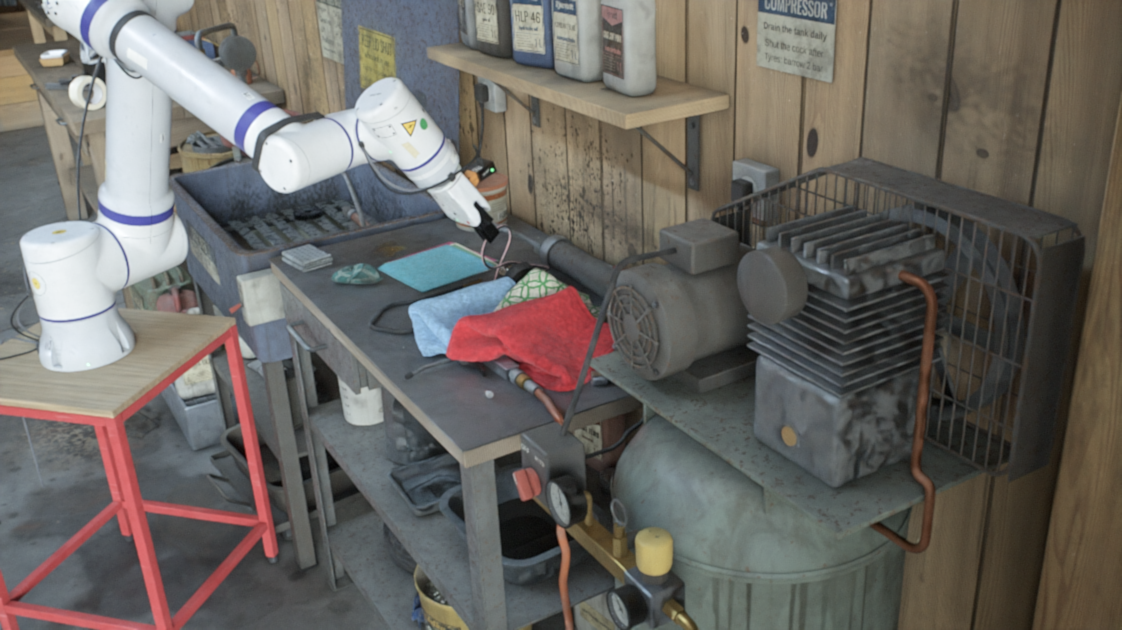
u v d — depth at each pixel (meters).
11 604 2.525
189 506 2.864
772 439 1.335
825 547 1.315
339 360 2.108
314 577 2.778
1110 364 1.165
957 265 1.241
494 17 2.151
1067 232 1.334
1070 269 1.176
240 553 2.672
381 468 2.302
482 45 2.215
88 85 4.194
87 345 2.338
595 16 1.906
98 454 3.384
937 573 1.684
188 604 2.497
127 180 2.319
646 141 2.080
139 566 2.852
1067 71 1.280
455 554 2.019
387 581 2.490
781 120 1.733
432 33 2.620
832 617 1.347
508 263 2.215
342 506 2.953
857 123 1.594
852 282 1.153
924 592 1.720
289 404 2.770
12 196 5.928
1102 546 1.232
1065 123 1.299
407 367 1.885
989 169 1.412
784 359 1.281
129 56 1.950
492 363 1.848
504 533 2.050
